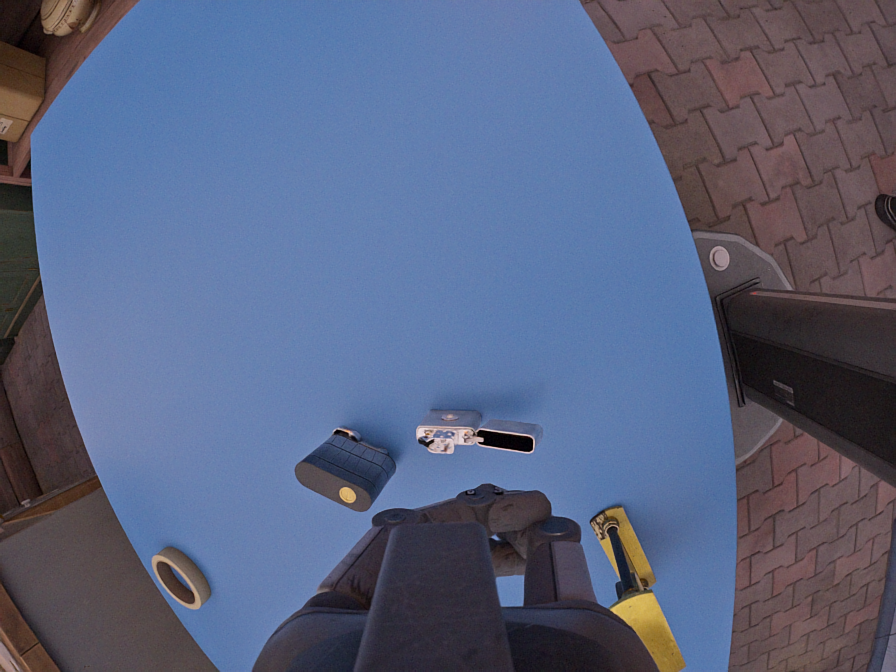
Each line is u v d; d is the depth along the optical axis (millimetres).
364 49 262
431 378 289
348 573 77
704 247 630
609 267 254
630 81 812
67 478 1628
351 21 260
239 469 342
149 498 391
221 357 326
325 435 314
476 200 265
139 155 322
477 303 275
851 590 820
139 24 305
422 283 281
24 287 1237
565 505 283
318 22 265
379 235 282
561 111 243
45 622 346
